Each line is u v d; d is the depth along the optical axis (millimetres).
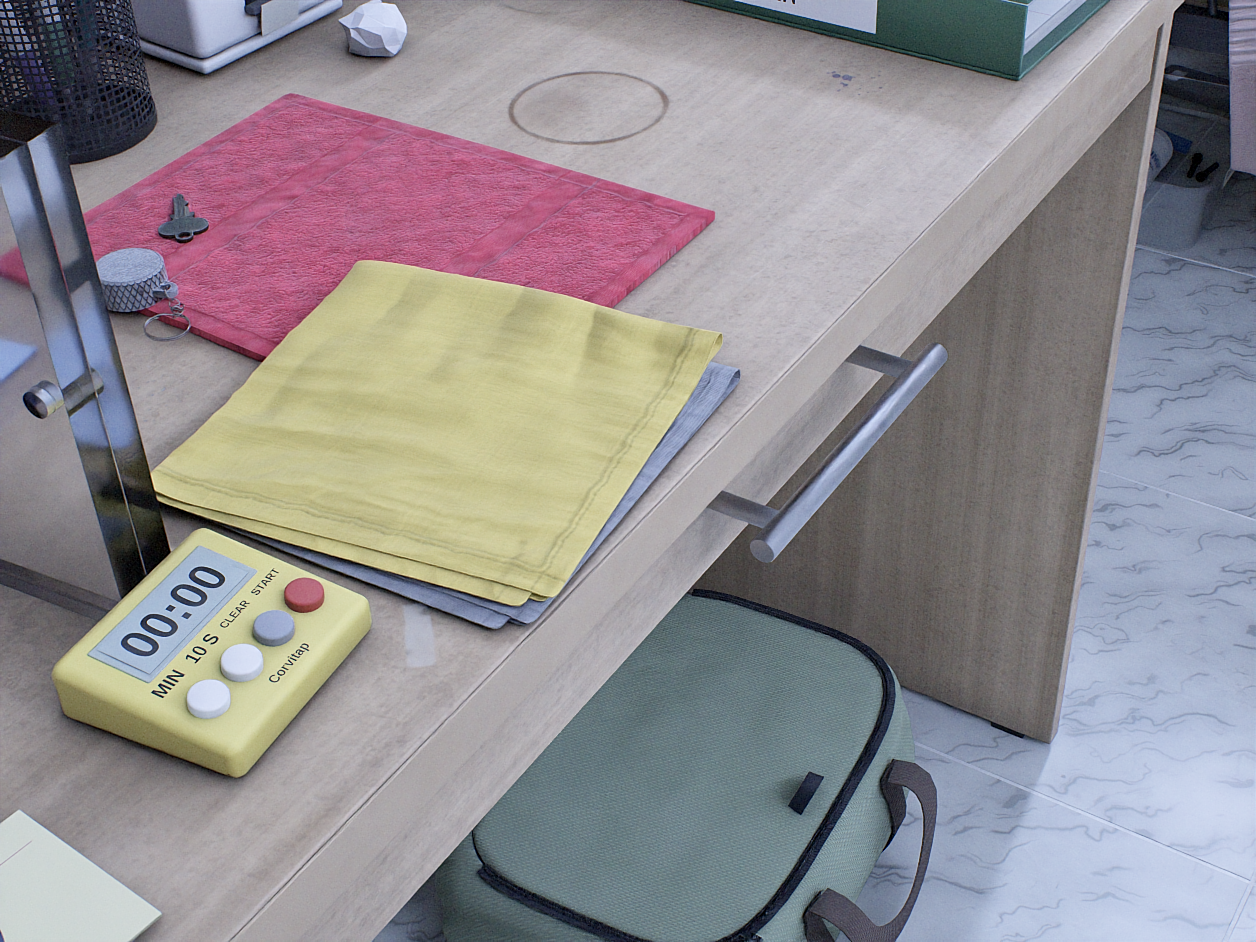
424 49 961
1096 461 1344
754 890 1282
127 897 506
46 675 586
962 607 1496
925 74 914
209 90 930
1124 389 1948
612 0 1004
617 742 1403
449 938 1346
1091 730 1550
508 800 1358
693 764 1380
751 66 929
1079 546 1390
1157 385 1951
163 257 788
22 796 544
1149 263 2150
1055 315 1286
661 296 756
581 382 691
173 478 650
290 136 877
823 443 1482
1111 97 1084
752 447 700
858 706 1424
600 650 718
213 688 546
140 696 546
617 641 729
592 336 708
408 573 608
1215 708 1566
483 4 1006
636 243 782
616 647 730
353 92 923
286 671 559
